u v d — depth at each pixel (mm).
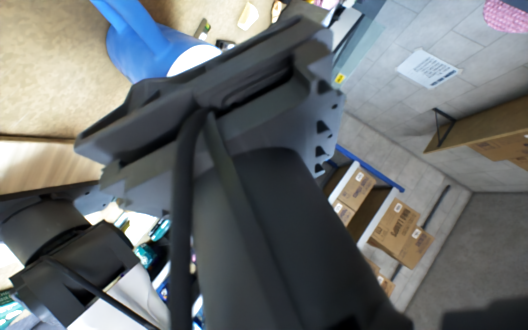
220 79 57
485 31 931
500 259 1377
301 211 50
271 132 58
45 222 194
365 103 1829
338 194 1513
